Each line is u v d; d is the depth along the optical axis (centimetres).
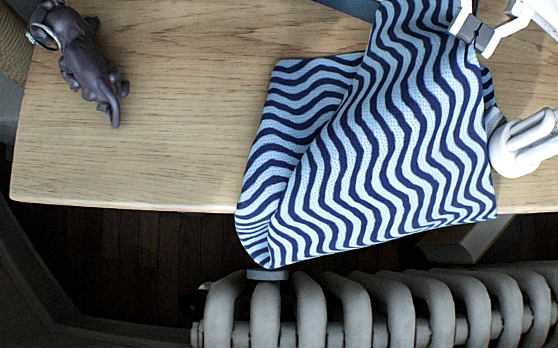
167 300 102.7
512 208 32.6
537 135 22.7
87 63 30.2
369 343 50.0
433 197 29.9
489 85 34.0
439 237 91.1
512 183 33.0
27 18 71.4
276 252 35.5
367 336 50.1
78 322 93.6
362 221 31.9
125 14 36.4
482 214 33.1
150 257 104.8
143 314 101.9
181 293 103.0
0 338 62.7
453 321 50.3
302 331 50.6
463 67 23.1
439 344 49.5
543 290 51.0
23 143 34.1
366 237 33.2
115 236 105.8
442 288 53.4
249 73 35.0
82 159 33.8
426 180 28.9
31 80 35.3
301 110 33.5
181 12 36.2
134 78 35.1
